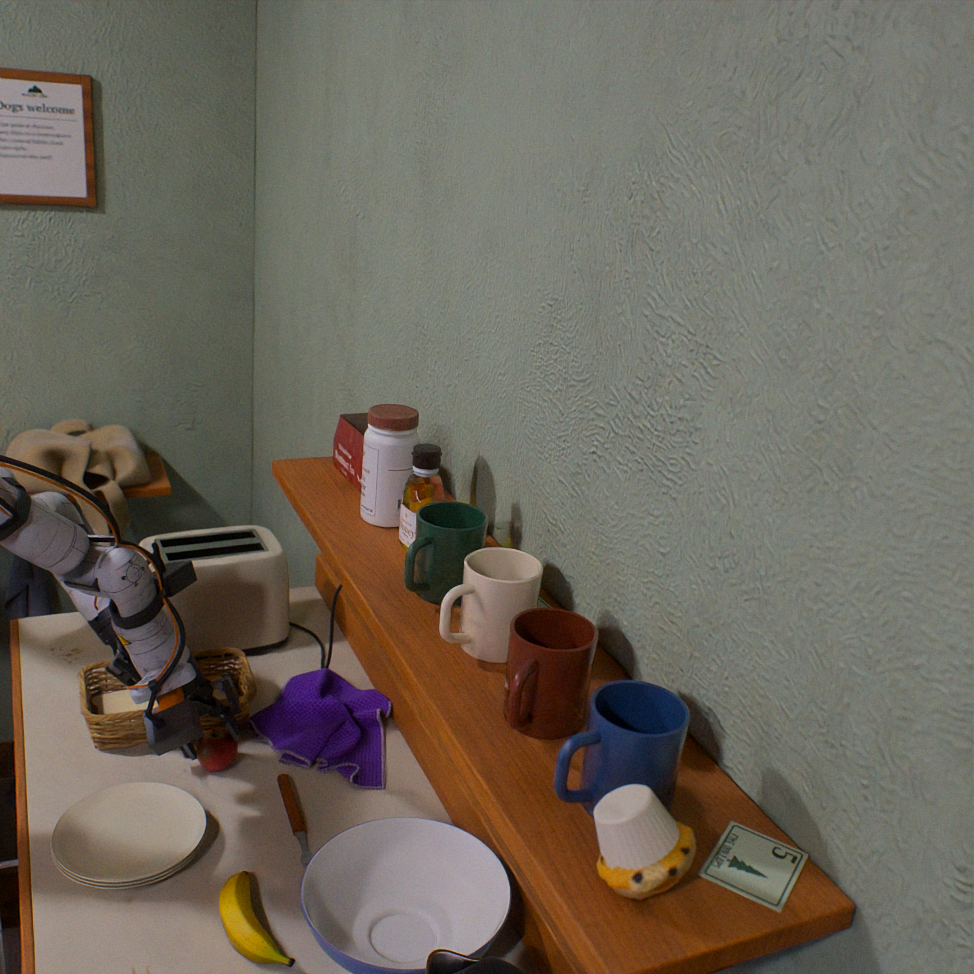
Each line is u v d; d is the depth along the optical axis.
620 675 1.078
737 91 0.866
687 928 0.758
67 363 2.512
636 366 1.035
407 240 1.601
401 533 1.307
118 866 1.365
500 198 1.292
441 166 1.456
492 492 1.375
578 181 1.113
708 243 0.915
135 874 1.348
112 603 1.457
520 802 0.873
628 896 0.764
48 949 1.255
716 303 0.911
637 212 1.015
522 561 1.108
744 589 0.902
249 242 2.582
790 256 0.820
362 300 1.826
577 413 1.151
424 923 1.338
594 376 1.111
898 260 0.722
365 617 1.174
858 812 0.794
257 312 2.612
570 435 1.169
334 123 1.904
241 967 1.257
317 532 1.343
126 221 2.449
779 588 0.860
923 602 0.722
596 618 1.143
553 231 1.173
